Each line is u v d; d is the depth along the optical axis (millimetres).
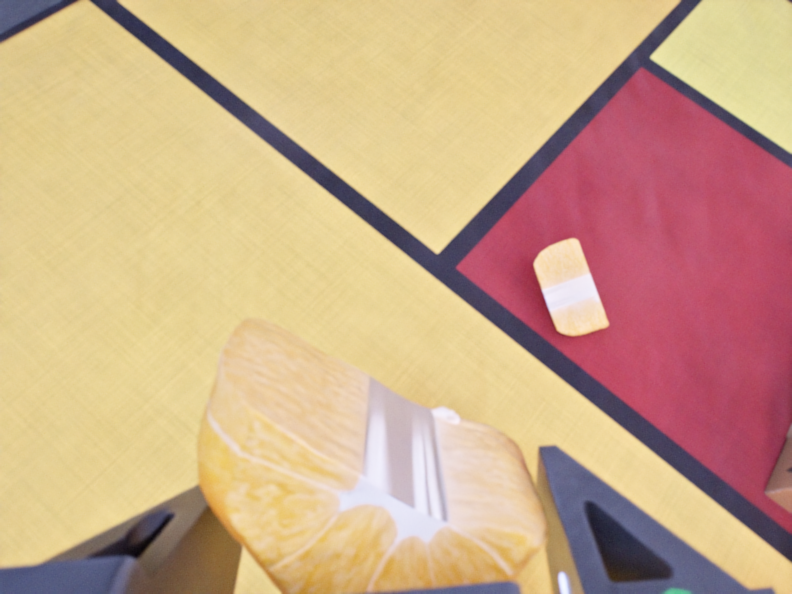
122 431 410
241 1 592
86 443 404
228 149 518
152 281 458
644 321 507
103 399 417
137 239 471
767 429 482
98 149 499
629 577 117
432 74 588
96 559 86
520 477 125
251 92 547
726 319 520
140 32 557
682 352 500
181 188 495
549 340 487
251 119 534
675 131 604
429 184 533
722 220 565
